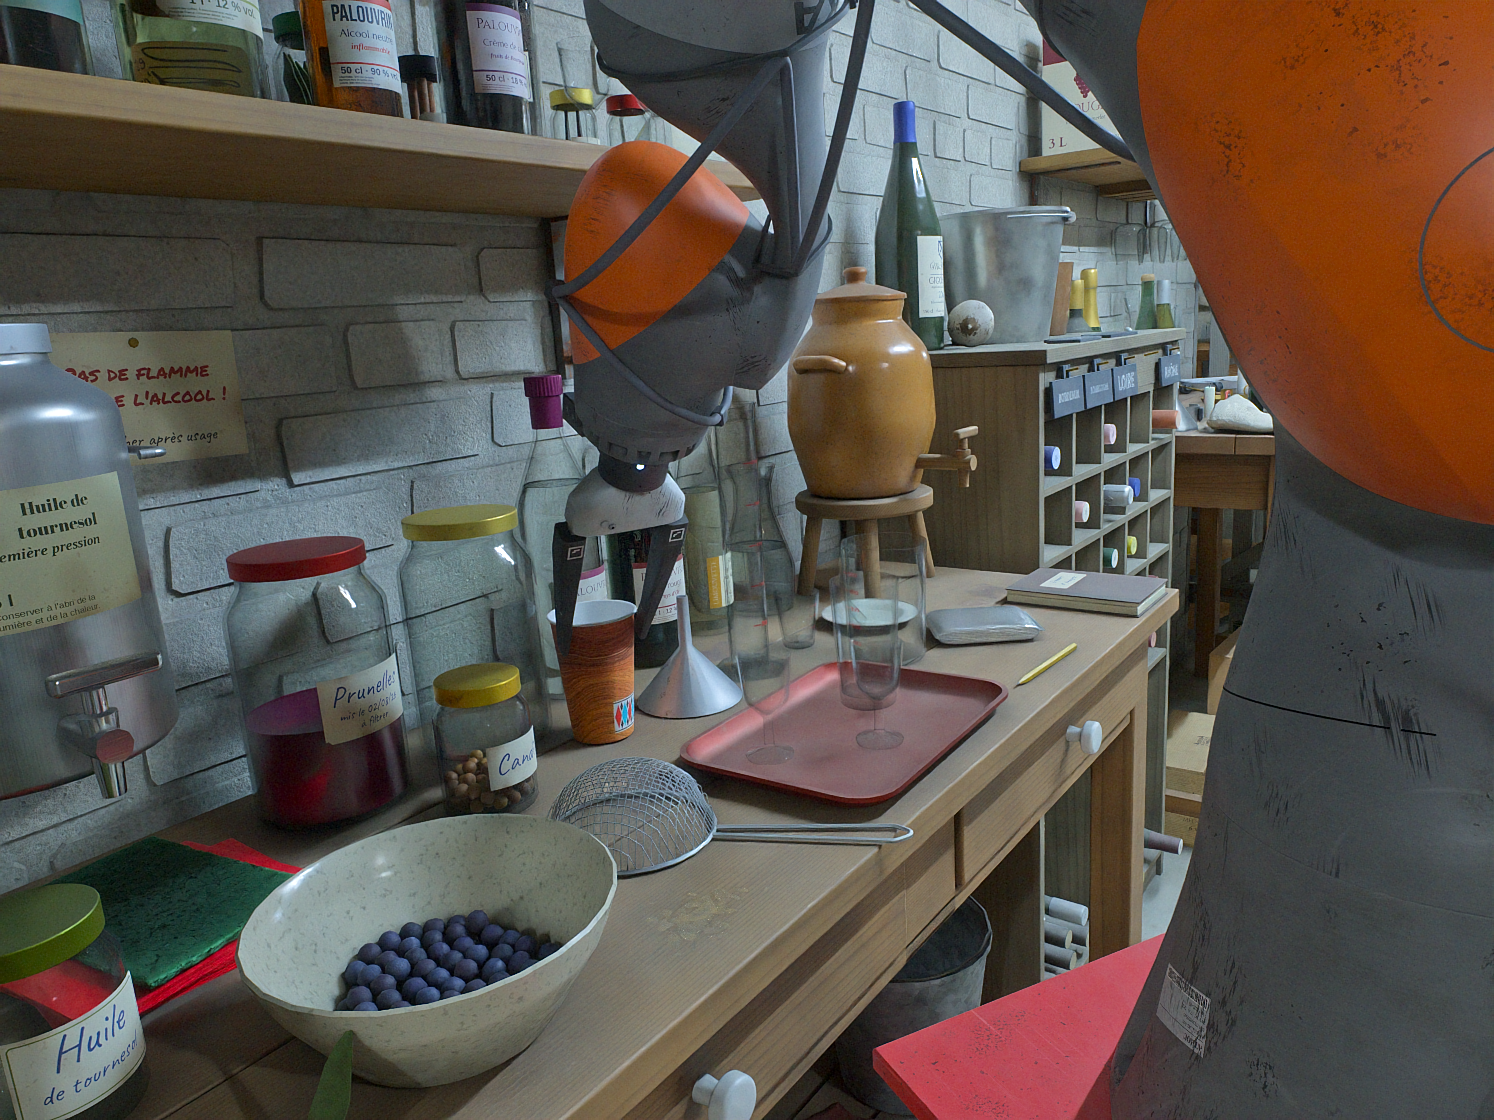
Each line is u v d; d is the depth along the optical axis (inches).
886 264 60.23
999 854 38.44
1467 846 12.84
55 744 22.28
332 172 28.58
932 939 60.27
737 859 27.97
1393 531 15.41
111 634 23.17
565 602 33.02
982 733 35.23
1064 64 78.29
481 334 41.27
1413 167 10.21
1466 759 13.17
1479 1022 13.00
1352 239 10.73
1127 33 12.93
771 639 47.19
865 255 64.03
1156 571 78.77
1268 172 11.35
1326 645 15.13
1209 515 122.03
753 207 54.68
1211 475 78.29
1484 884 12.78
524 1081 20.13
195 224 32.37
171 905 26.00
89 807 31.18
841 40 60.18
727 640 47.47
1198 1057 15.87
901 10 65.27
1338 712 14.39
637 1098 20.76
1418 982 13.30
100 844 31.56
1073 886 74.43
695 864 27.85
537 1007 19.67
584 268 24.99
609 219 24.20
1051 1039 20.17
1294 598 16.01
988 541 58.43
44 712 22.07
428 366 39.41
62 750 22.39
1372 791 13.60
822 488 52.46
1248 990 15.12
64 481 22.06
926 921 33.85
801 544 61.21
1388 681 14.25
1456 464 11.14
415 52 38.02
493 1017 18.79
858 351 49.64
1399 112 10.27
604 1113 19.99
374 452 37.90
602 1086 19.92
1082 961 69.68
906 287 59.94
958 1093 18.93
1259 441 74.29
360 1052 18.56
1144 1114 16.86
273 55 31.40
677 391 26.80
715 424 28.30
